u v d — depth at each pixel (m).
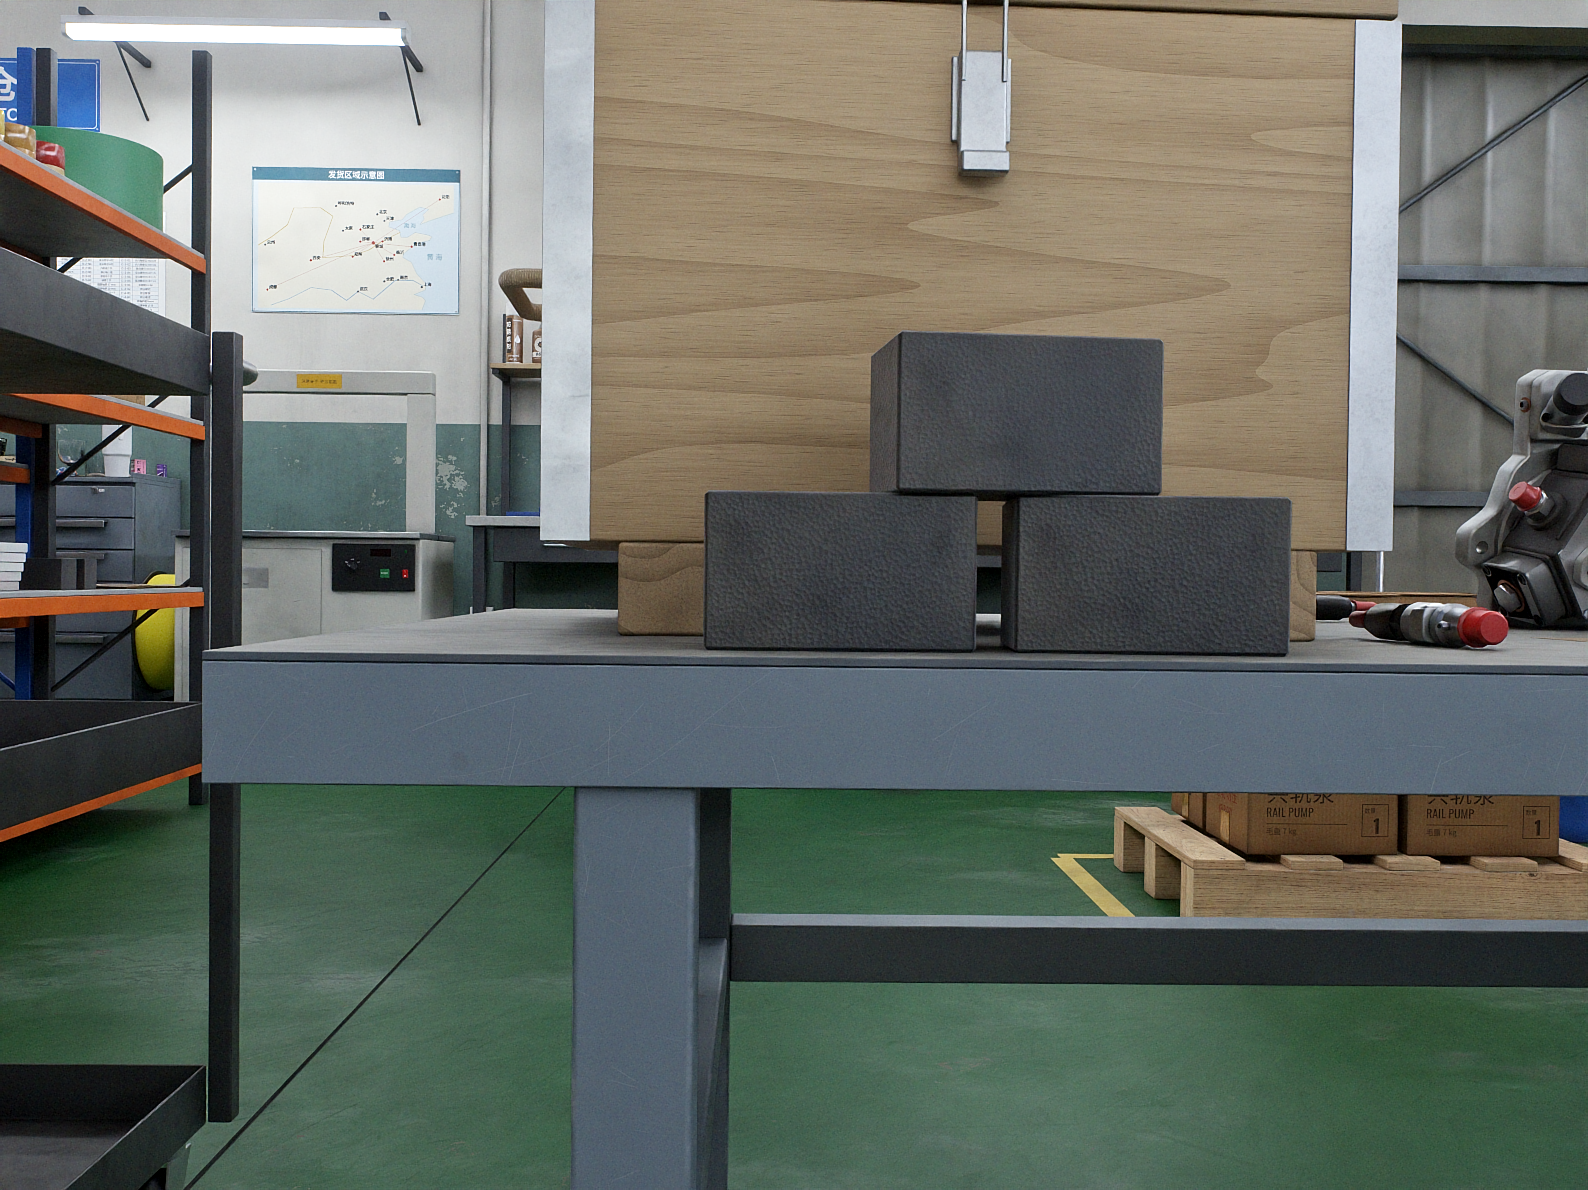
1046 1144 1.641
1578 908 2.648
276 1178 1.525
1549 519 1.047
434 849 3.330
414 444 5.234
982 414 0.640
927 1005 2.166
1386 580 6.077
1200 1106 1.764
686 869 0.602
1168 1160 1.599
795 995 2.209
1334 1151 1.630
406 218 5.669
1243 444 0.797
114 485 5.252
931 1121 1.706
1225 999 2.214
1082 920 1.301
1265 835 2.686
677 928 0.603
